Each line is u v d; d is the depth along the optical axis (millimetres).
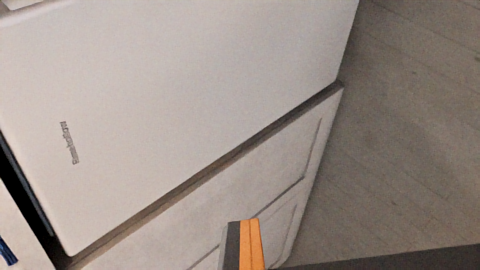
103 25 514
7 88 473
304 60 941
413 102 1040
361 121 1202
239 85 811
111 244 804
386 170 1222
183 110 730
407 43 974
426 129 1049
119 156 680
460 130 980
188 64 668
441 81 956
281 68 888
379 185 1275
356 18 1046
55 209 646
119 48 552
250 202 1199
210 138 850
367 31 1040
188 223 992
